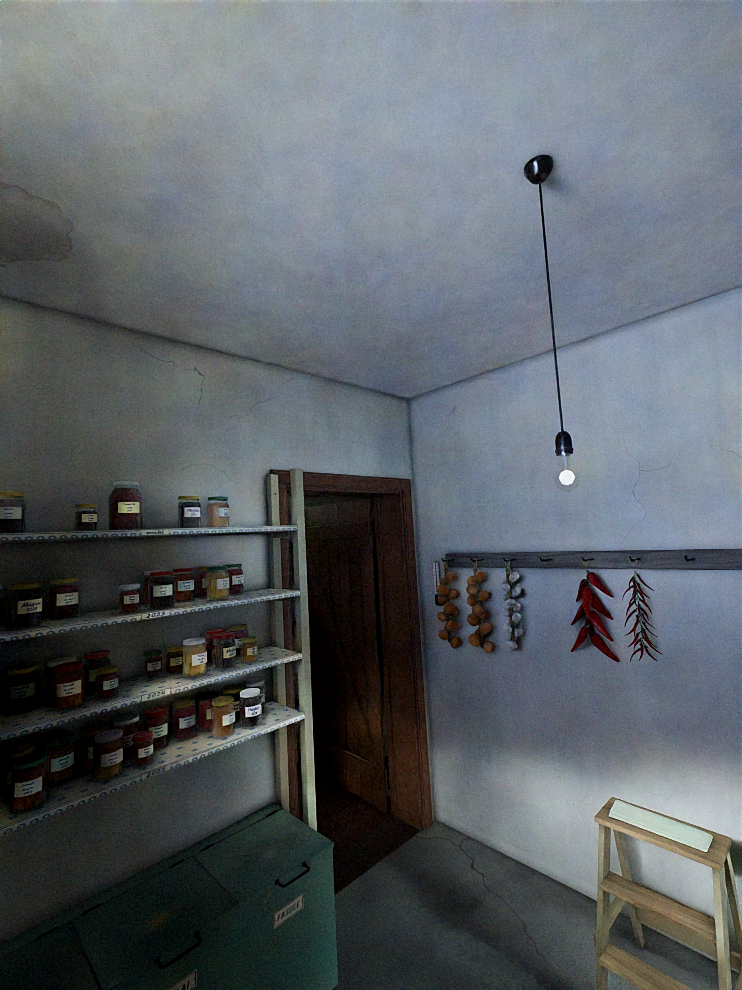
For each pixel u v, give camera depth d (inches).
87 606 71.07
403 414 126.76
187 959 59.77
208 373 88.72
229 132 43.07
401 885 97.16
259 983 65.76
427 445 123.59
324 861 74.89
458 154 46.94
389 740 121.79
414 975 77.65
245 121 42.06
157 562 78.66
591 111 43.14
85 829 68.12
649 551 84.91
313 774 83.02
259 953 66.17
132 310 73.60
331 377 108.42
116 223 54.10
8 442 66.66
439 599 112.34
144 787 73.85
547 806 98.06
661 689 83.82
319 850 74.15
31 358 69.65
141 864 72.53
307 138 44.11
